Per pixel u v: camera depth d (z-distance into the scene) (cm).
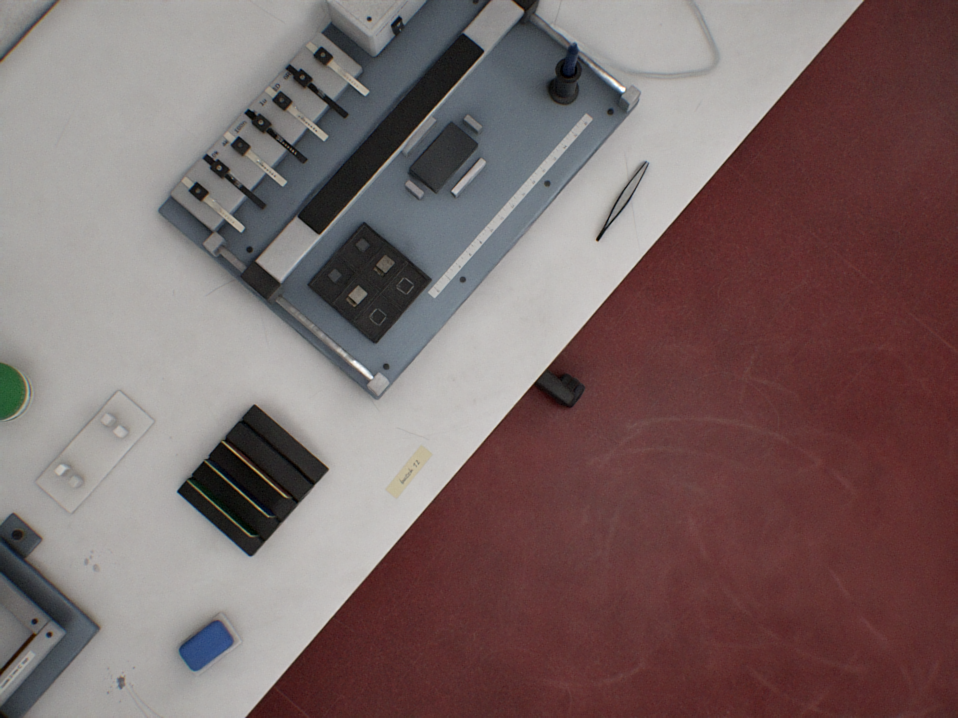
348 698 229.3
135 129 165.6
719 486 234.9
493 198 162.0
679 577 232.7
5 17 161.6
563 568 232.7
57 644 154.9
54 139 165.4
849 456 235.8
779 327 238.9
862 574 233.0
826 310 239.5
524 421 236.2
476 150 162.8
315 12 168.0
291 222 155.0
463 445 160.6
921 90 245.3
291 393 161.3
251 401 161.1
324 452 160.3
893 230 241.6
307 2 168.1
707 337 238.6
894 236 241.4
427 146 162.8
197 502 157.3
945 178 243.0
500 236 161.3
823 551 233.5
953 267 240.8
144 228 163.9
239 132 161.4
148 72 166.7
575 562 232.9
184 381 161.3
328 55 162.0
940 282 240.3
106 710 155.9
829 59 246.0
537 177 162.3
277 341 162.1
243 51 167.2
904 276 240.4
